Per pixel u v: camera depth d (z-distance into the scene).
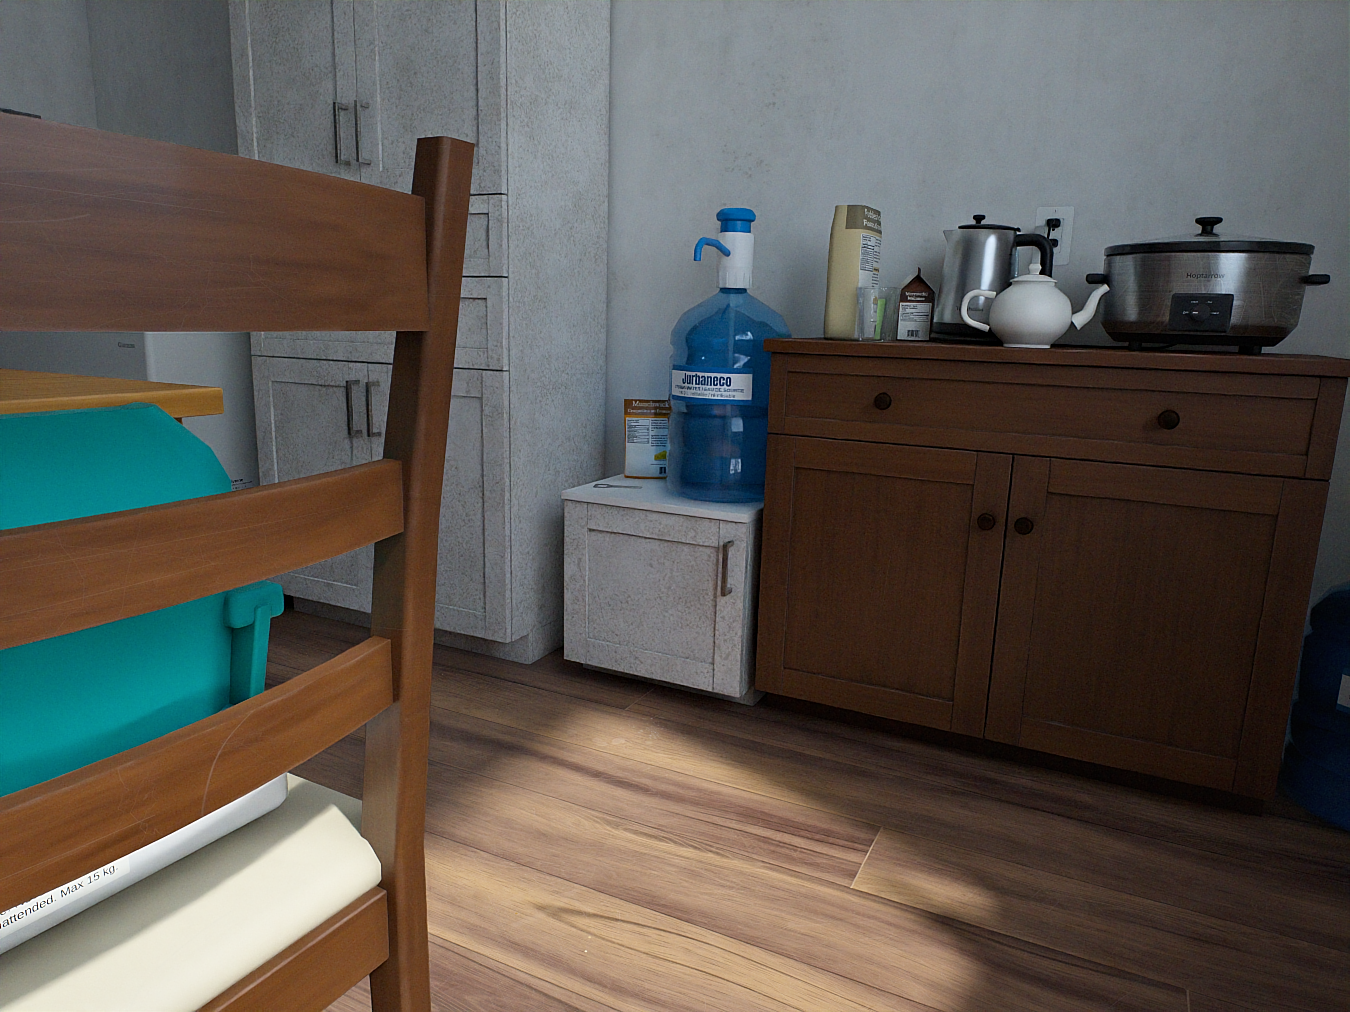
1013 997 1.150
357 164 2.062
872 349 1.662
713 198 2.168
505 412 2.000
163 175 0.364
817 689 1.843
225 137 2.852
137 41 2.956
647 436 2.177
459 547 2.129
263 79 2.156
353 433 2.171
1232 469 1.453
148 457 0.518
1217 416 1.456
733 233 1.897
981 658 1.683
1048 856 1.459
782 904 1.320
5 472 0.454
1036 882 1.390
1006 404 1.596
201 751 0.457
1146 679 1.570
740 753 1.777
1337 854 1.488
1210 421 1.462
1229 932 1.286
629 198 2.266
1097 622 1.590
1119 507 1.543
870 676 1.795
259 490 0.458
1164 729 1.570
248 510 0.448
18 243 0.324
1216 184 1.717
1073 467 1.557
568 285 2.162
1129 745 1.593
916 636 1.739
